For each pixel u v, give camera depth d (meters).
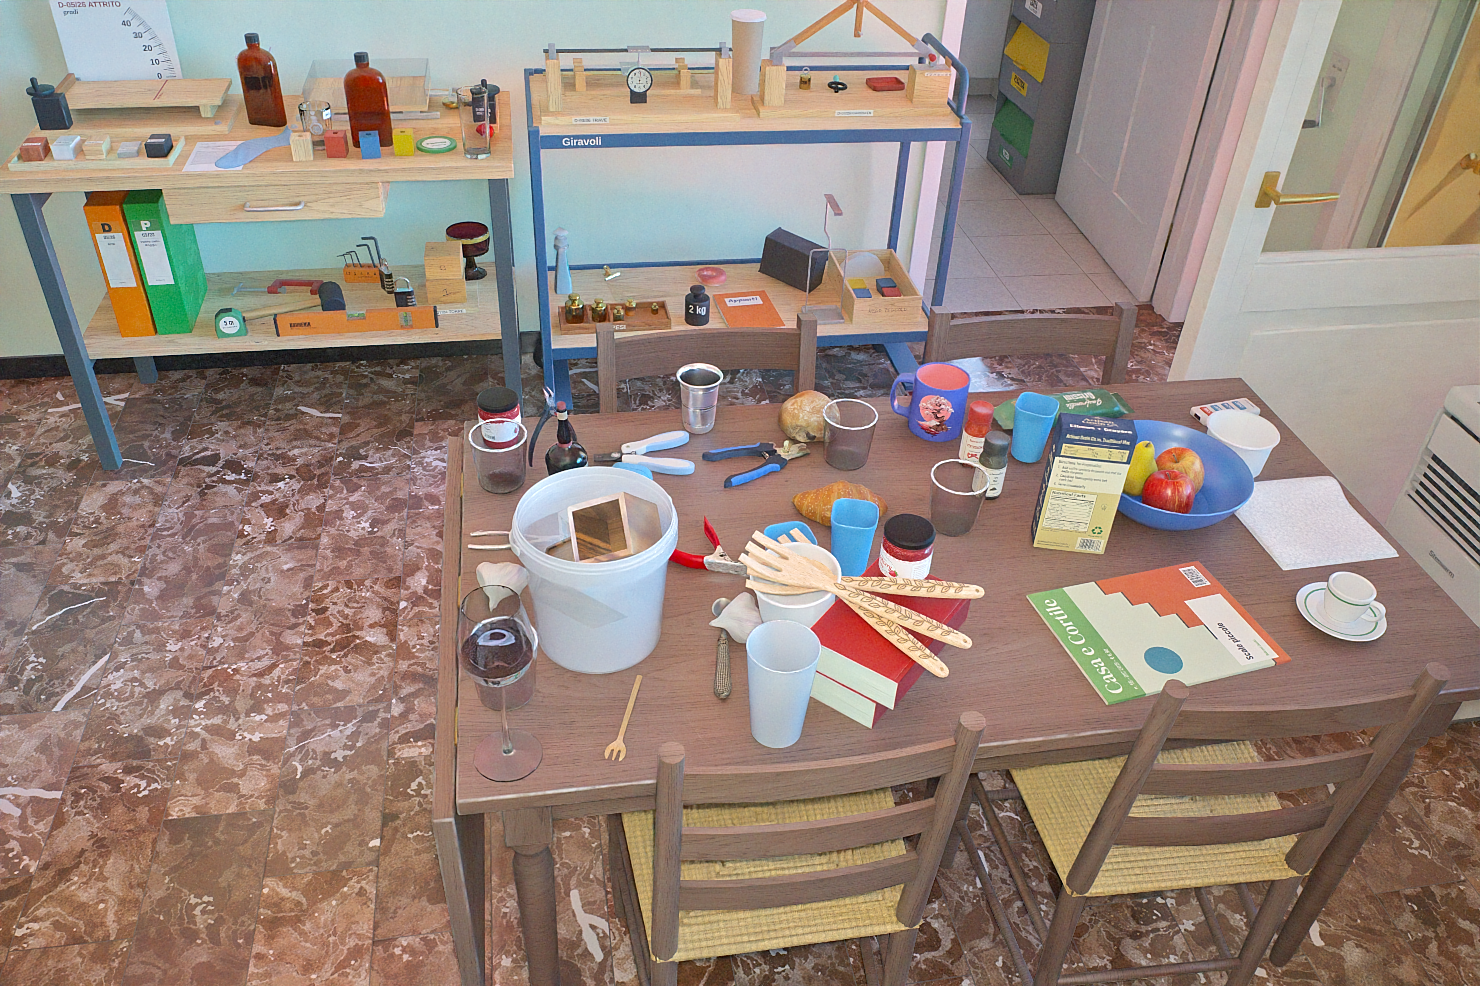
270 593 2.668
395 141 2.673
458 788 1.334
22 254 3.135
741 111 2.859
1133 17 3.990
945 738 1.426
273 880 2.074
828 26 3.147
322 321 2.956
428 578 2.733
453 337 3.010
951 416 1.913
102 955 1.942
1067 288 4.084
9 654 2.477
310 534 2.841
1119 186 4.152
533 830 1.426
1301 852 1.631
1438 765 2.407
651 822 1.676
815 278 3.303
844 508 1.646
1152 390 2.104
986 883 1.965
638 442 1.876
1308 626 1.617
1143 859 1.661
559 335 3.064
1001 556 1.710
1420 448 2.426
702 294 3.131
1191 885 1.637
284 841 2.140
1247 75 3.427
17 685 2.409
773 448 1.883
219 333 2.928
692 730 1.419
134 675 2.448
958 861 2.173
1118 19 4.103
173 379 3.366
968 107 5.573
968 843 2.029
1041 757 1.544
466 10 2.965
